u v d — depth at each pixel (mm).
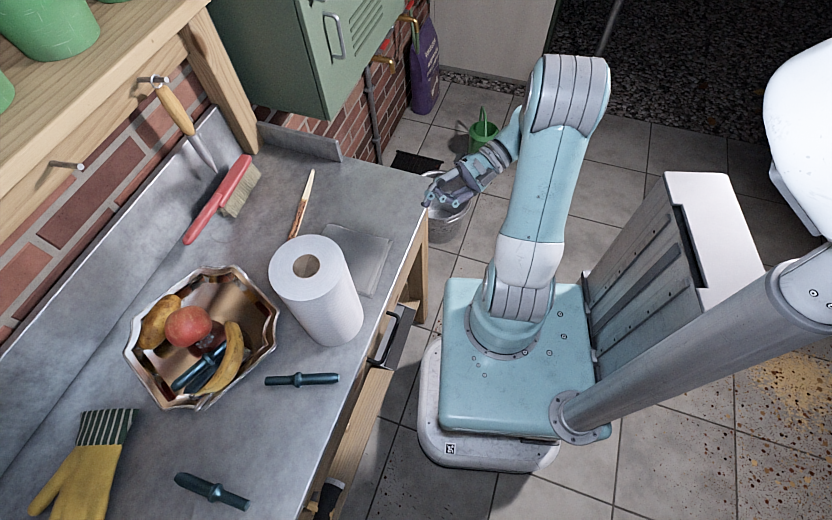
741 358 317
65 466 716
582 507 1431
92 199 784
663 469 1481
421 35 2133
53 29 485
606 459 1503
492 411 719
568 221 2031
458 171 731
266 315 871
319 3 867
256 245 966
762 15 2834
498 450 1303
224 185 980
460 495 1459
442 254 1957
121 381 814
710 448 1511
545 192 516
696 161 2200
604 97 449
